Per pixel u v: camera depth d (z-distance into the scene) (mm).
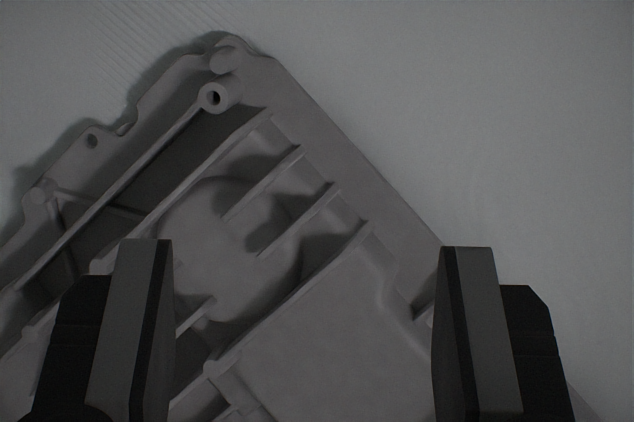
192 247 409
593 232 399
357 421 416
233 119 414
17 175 454
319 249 403
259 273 405
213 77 412
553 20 385
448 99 401
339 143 406
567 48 386
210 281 411
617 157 390
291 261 401
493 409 155
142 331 166
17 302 442
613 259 400
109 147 431
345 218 404
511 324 176
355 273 401
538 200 401
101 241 442
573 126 392
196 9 416
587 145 392
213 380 436
